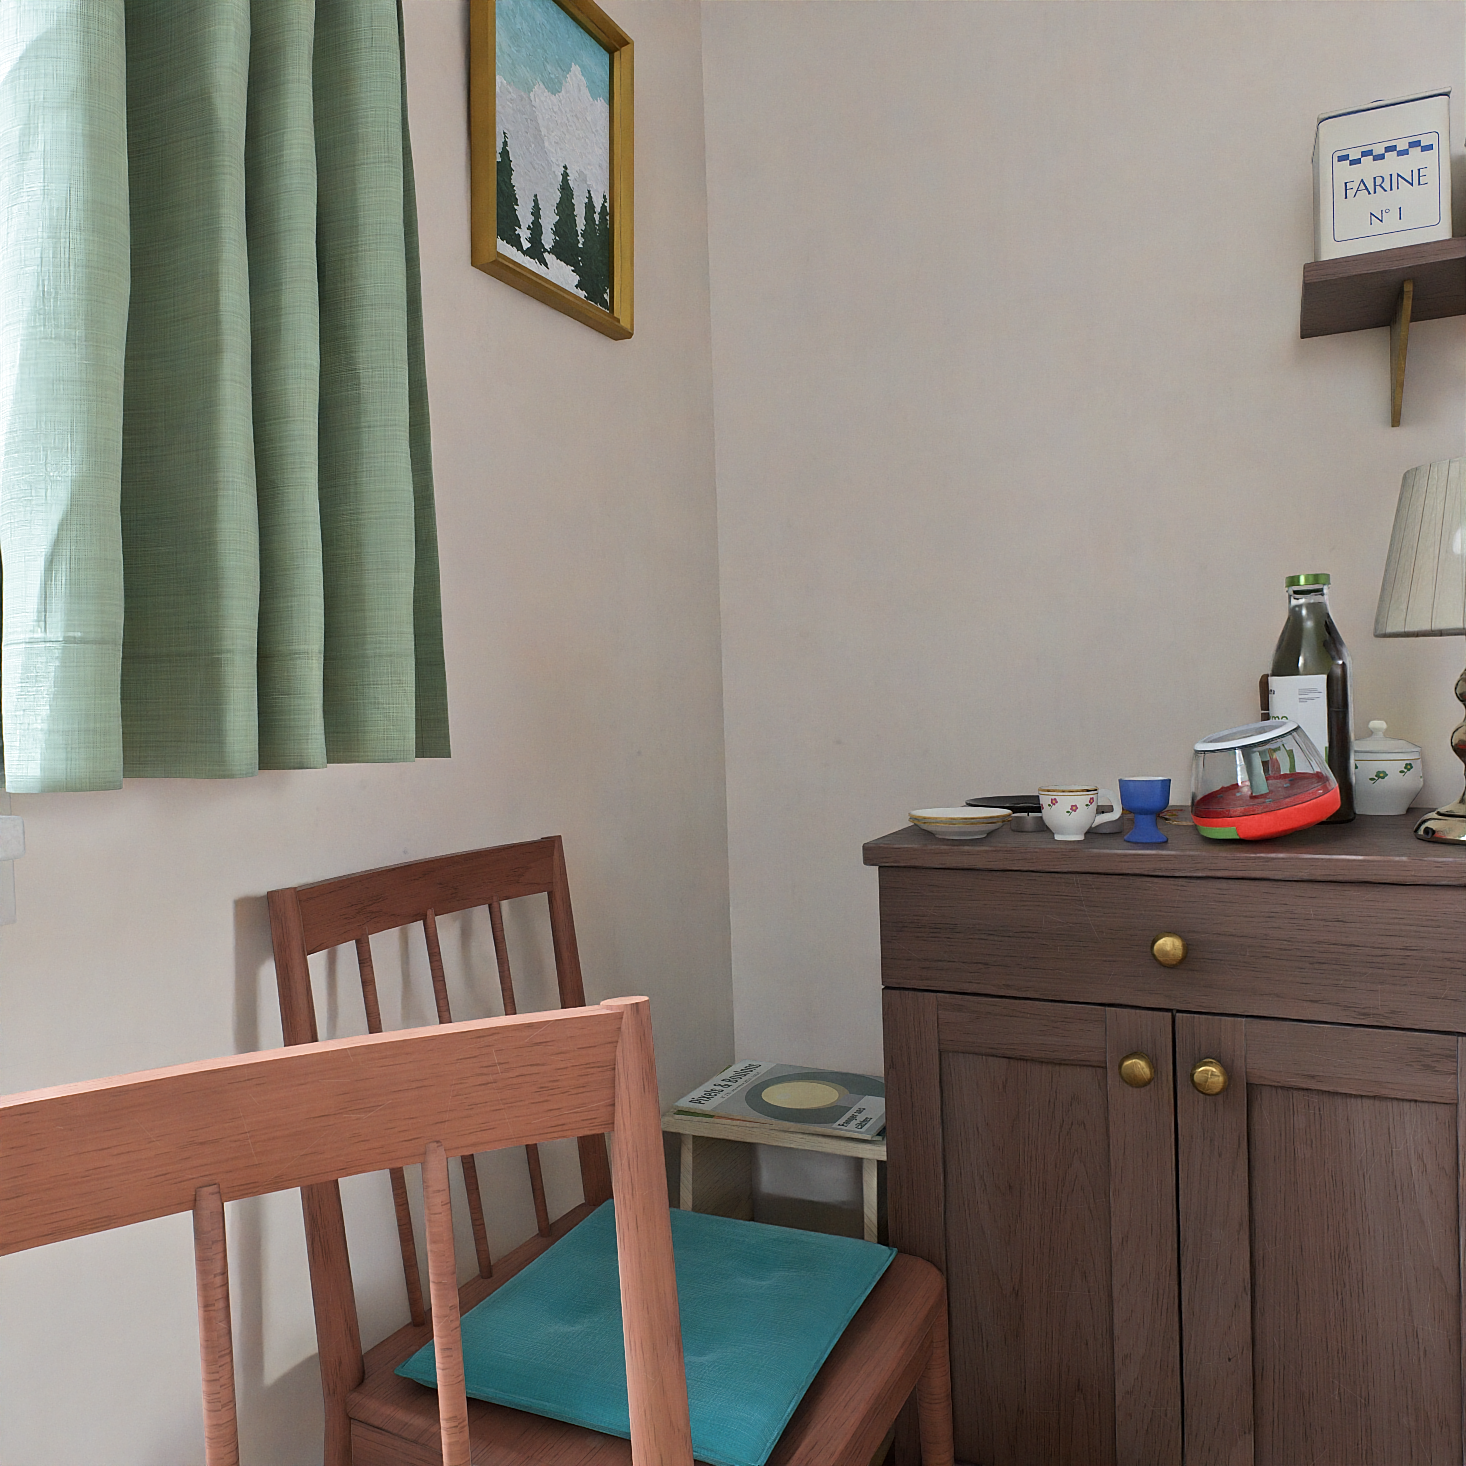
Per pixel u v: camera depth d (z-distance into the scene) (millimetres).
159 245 738
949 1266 1200
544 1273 1041
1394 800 1295
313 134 781
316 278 783
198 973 913
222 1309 466
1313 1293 1052
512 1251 1150
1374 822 1238
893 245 1641
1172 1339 1099
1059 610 1560
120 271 620
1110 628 1532
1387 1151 1022
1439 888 990
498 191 1274
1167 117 1479
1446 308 1321
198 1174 470
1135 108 1495
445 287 1202
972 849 1153
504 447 1289
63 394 607
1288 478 1433
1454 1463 1008
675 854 1634
